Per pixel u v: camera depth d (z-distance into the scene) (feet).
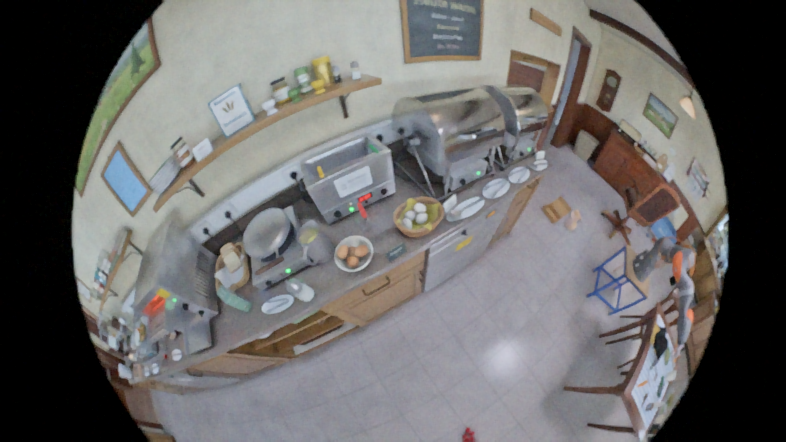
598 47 3.363
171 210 1.722
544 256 5.196
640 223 3.789
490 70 3.159
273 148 2.398
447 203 2.702
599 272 4.105
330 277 2.326
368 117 2.905
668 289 2.730
